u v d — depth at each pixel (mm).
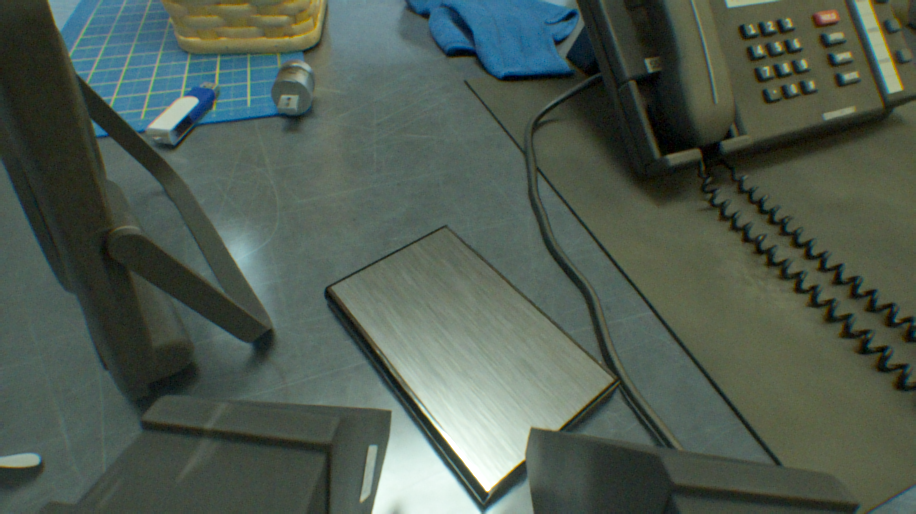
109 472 55
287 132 343
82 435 191
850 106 332
